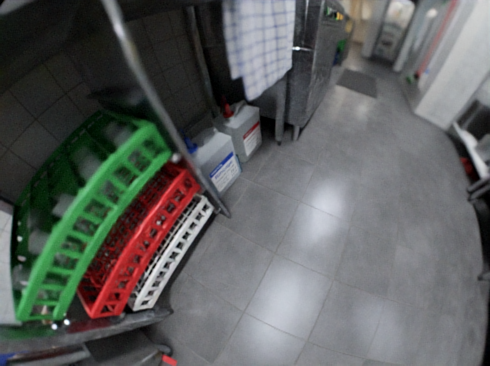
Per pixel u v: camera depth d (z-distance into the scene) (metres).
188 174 0.404
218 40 0.593
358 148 1.031
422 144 1.134
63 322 0.102
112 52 0.127
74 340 0.104
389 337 0.441
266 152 0.982
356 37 5.677
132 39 0.347
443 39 0.822
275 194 0.823
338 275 0.612
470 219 0.723
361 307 0.531
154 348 0.327
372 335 0.458
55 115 0.228
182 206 0.425
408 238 0.686
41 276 0.083
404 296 0.533
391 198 0.818
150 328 0.442
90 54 0.139
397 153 1.032
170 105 0.721
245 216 0.756
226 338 0.467
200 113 0.963
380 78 2.119
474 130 0.938
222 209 0.635
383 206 0.790
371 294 0.557
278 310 0.539
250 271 0.622
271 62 0.321
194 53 0.630
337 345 0.451
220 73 0.779
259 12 0.199
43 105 0.174
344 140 1.070
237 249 0.671
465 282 0.507
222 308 0.533
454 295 0.484
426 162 1.005
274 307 0.545
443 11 0.695
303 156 0.969
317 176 0.889
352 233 0.713
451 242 0.650
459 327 0.381
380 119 1.283
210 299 0.549
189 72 0.713
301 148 1.007
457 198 0.822
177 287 0.561
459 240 0.650
